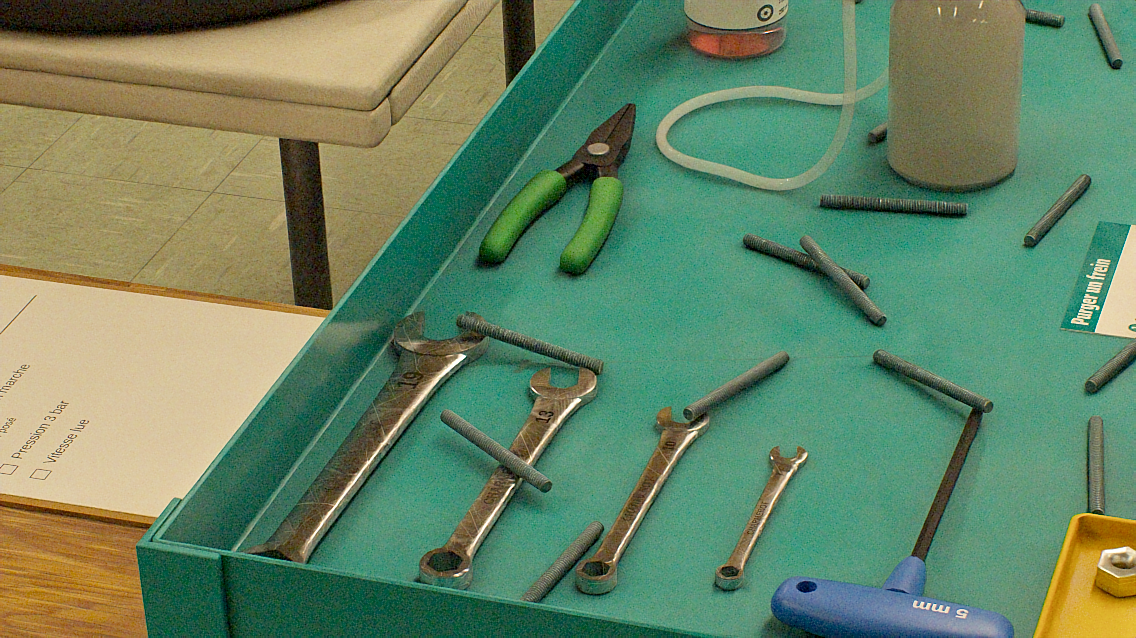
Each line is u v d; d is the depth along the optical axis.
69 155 3.271
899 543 1.169
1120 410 1.249
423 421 1.262
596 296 1.351
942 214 1.408
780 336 1.314
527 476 1.203
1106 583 1.128
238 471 1.179
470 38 3.503
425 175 3.196
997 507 1.189
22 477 1.558
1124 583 1.123
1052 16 1.587
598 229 1.383
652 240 1.396
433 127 3.298
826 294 1.345
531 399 1.275
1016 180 1.435
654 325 1.326
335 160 3.236
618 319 1.332
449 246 1.388
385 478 1.225
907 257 1.372
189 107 1.744
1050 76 1.536
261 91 1.721
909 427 1.244
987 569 1.152
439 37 1.795
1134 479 1.203
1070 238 1.382
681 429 1.240
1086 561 1.149
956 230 1.393
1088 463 1.215
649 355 1.303
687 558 1.166
